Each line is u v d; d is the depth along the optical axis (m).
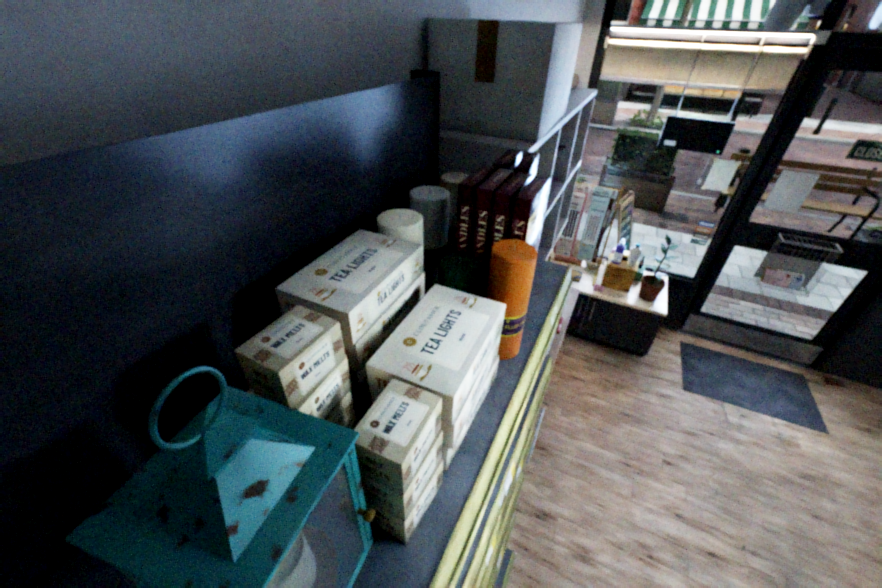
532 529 2.066
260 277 0.553
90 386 0.392
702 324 3.327
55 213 0.331
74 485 0.406
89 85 0.411
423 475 0.419
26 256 0.322
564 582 1.875
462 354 0.477
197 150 0.422
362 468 0.381
